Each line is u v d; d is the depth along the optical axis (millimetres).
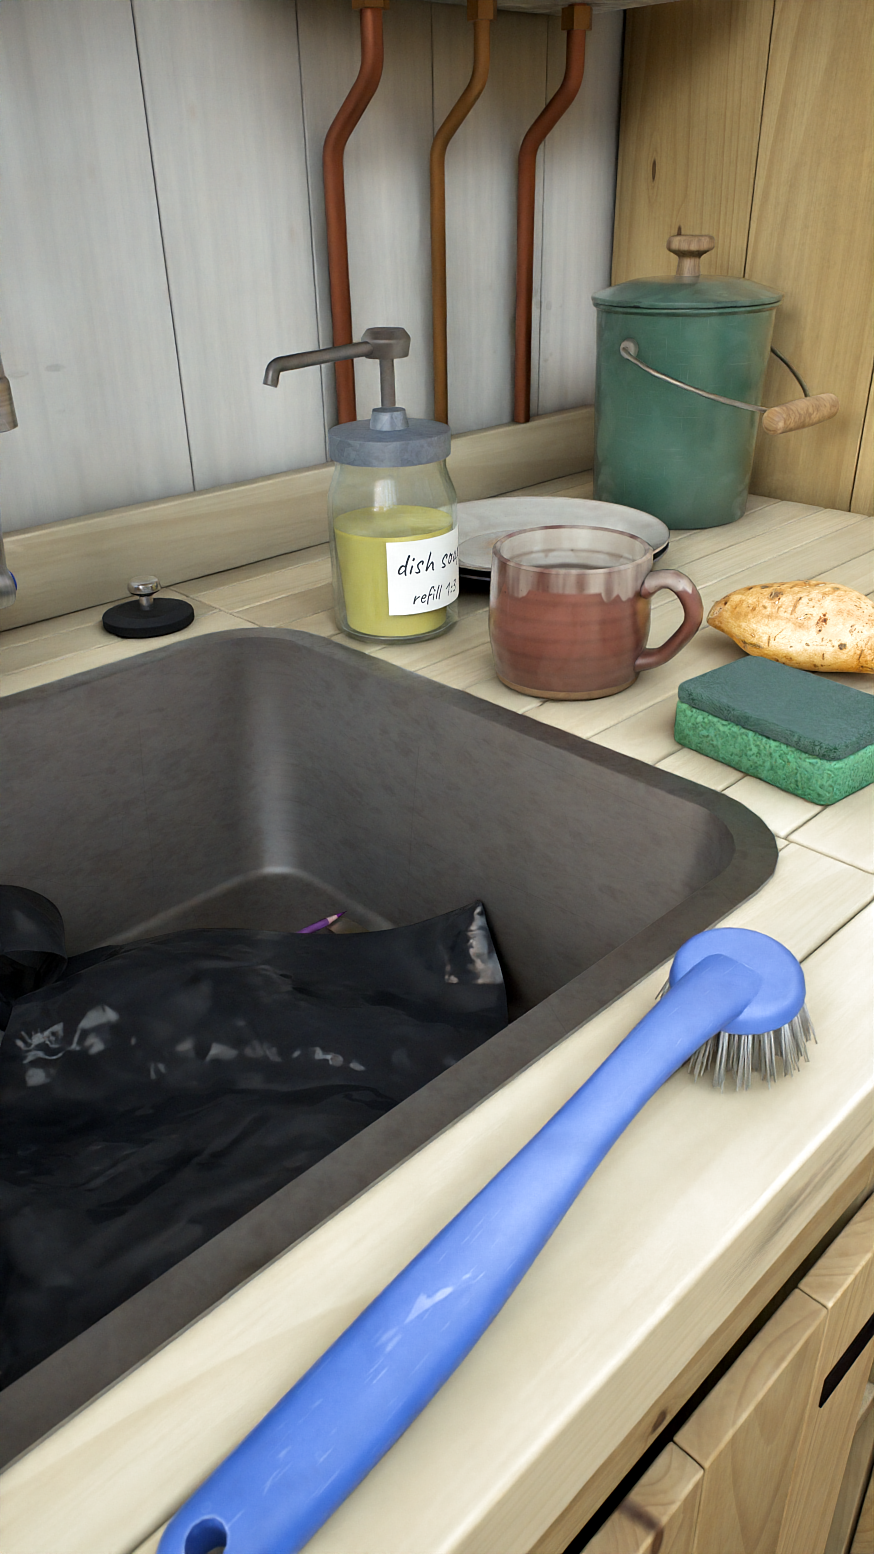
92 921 697
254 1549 224
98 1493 247
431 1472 249
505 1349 274
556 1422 259
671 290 833
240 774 743
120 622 713
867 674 638
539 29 900
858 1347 570
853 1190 540
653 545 784
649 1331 280
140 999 609
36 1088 582
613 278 1050
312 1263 297
